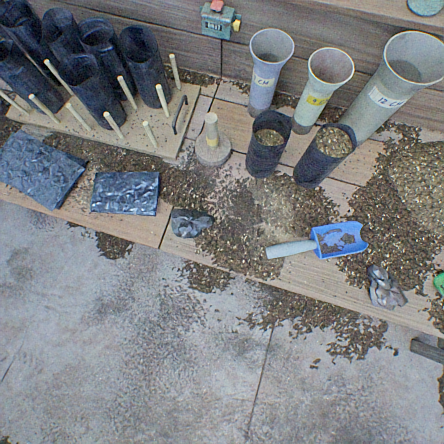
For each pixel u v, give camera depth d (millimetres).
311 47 592
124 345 1263
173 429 1172
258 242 639
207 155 659
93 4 659
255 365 1232
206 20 561
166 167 694
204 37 655
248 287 1324
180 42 691
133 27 563
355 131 634
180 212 629
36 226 1420
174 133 690
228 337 1265
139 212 648
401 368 1221
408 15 475
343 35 544
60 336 1277
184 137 713
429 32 482
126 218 662
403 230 644
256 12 554
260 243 638
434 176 626
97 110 610
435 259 625
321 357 1238
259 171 629
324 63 549
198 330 1276
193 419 1181
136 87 710
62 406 1201
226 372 1228
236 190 675
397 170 672
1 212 1443
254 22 576
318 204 661
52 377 1232
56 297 1324
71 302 1317
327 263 627
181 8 597
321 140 518
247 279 1334
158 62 588
